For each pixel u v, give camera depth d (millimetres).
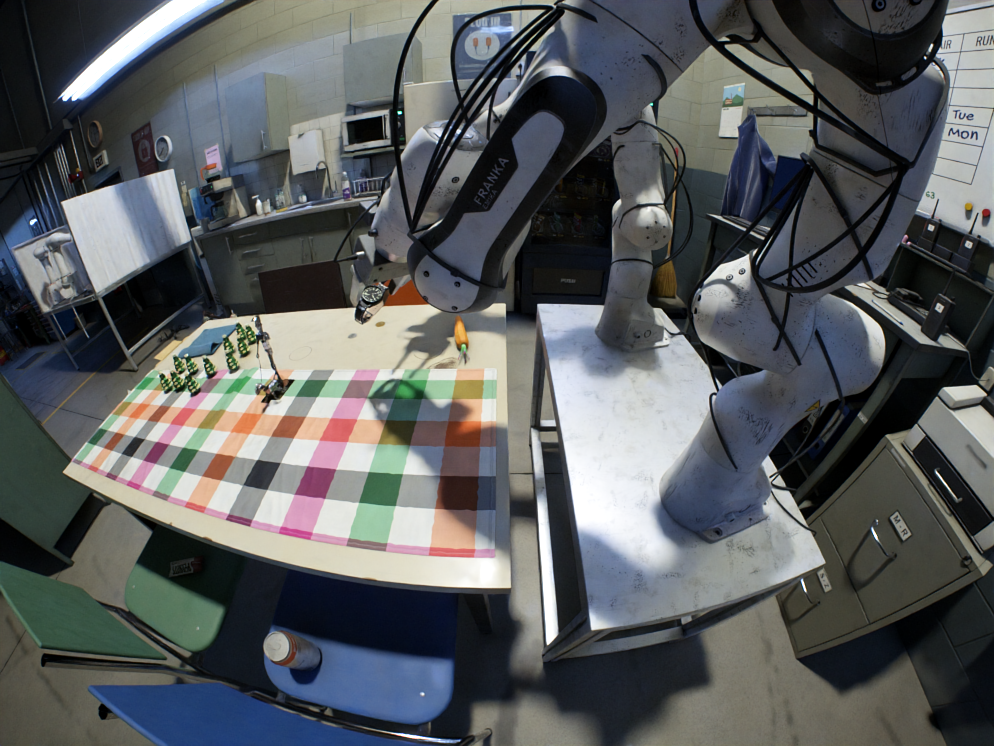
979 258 353
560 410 668
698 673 648
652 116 541
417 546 379
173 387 588
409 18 1587
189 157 1992
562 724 580
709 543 416
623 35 138
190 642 353
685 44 136
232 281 2350
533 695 659
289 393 612
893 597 349
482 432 545
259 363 702
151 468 405
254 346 768
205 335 818
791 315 237
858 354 219
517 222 242
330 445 508
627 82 164
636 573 393
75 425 1230
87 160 1550
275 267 2310
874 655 460
